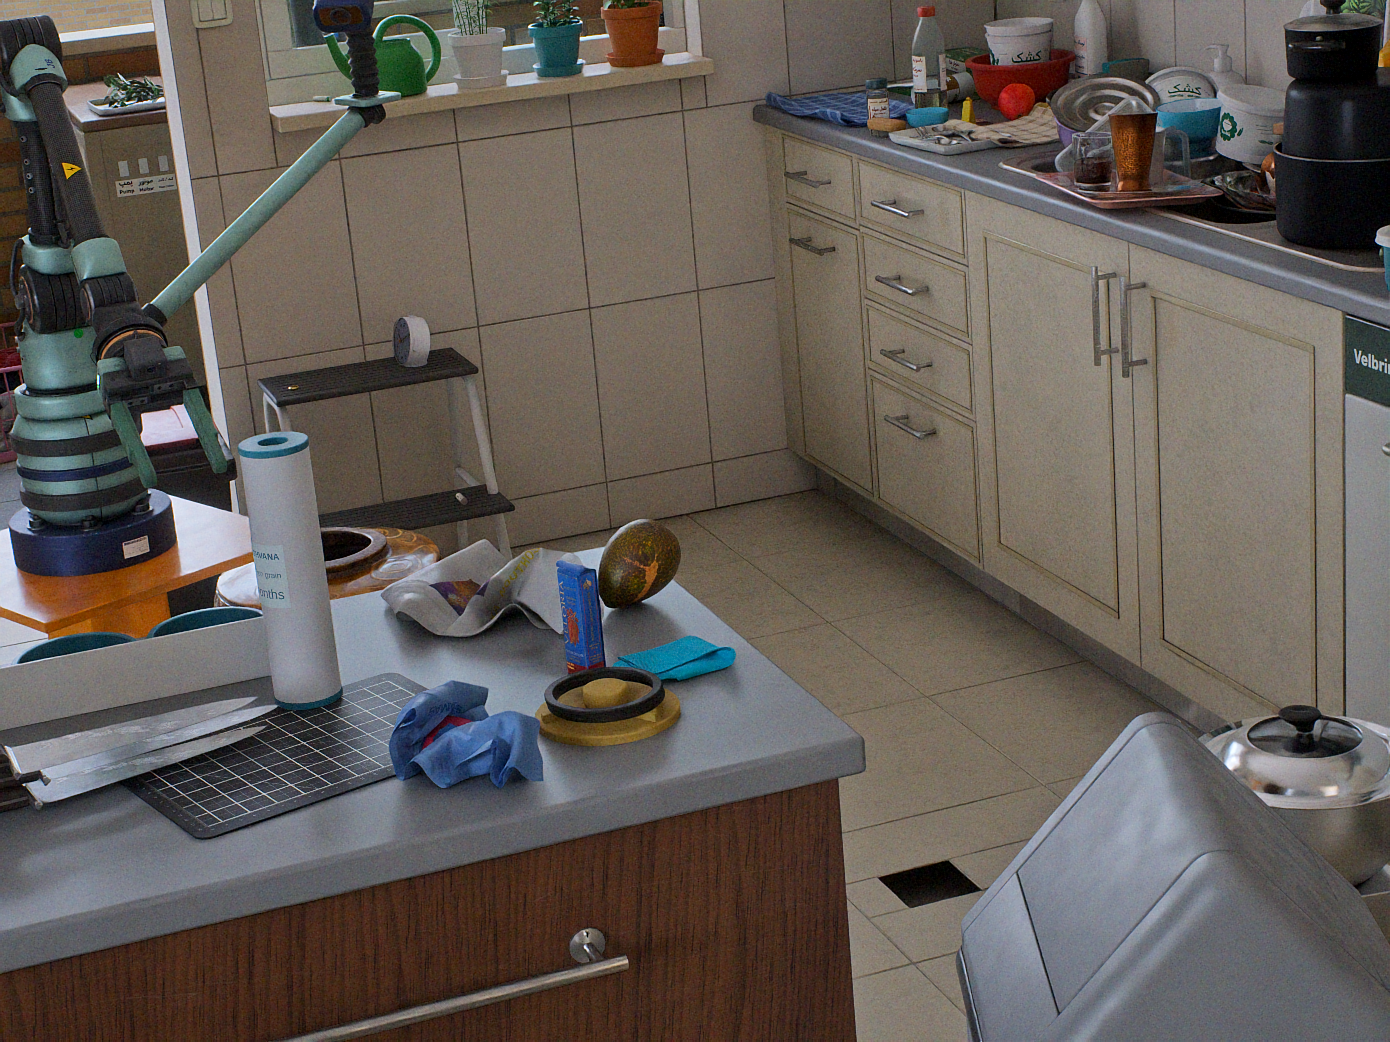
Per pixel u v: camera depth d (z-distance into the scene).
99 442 2.668
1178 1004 1.992
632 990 2.150
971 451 4.802
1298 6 4.526
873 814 4.106
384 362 5.226
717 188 5.524
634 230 5.482
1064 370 4.377
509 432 5.505
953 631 4.867
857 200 5.102
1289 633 3.835
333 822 2.062
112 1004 1.987
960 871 3.889
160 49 5.178
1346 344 3.548
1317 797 3.089
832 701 4.580
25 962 1.931
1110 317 4.185
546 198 5.393
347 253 5.272
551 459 5.557
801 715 2.196
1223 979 1.985
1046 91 5.108
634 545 2.467
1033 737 4.350
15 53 2.503
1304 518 3.735
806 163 5.321
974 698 4.538
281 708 2.308
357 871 2.008
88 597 2.612
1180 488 4.069
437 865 2.032
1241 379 3.830
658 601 2.506
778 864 2.168
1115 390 4.215
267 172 5.168
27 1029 1.967
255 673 2.391
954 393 4.827
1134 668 4.495
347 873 2.006
